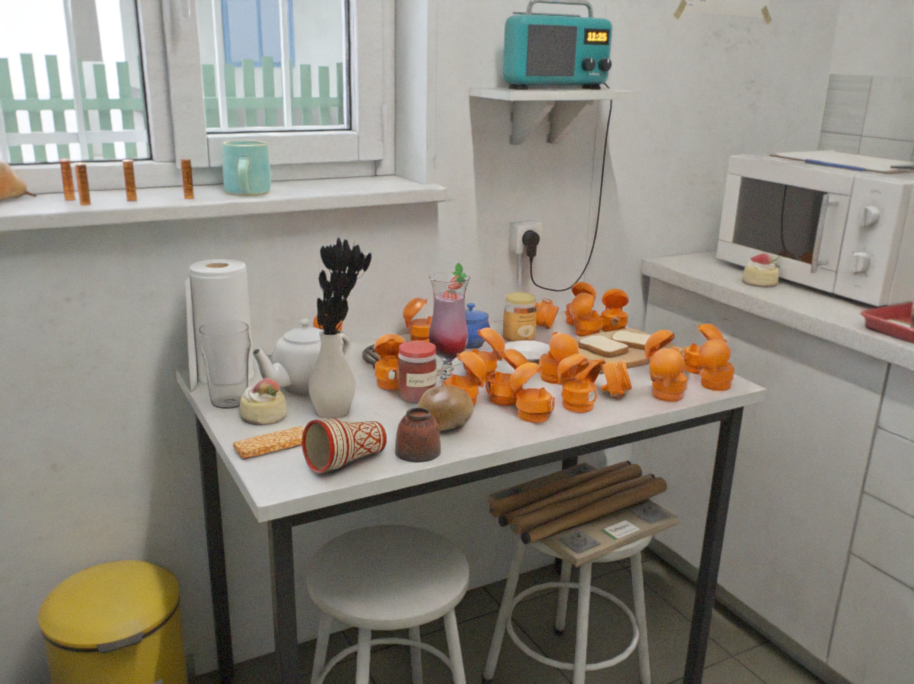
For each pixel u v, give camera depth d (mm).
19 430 1540
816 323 1686
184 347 1640
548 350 1743
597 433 1428
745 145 2189
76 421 1585
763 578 1953
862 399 1651
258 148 1588
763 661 1977
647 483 1756
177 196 1580
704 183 2162
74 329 1531
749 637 2057
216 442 1364
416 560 1561
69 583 1586
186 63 1600
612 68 1916
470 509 2126
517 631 2058
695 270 2028
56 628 1481
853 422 1677
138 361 1606
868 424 1647
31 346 1505
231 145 1576
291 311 1724
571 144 1927
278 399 1415
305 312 1740
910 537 1601
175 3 1559
